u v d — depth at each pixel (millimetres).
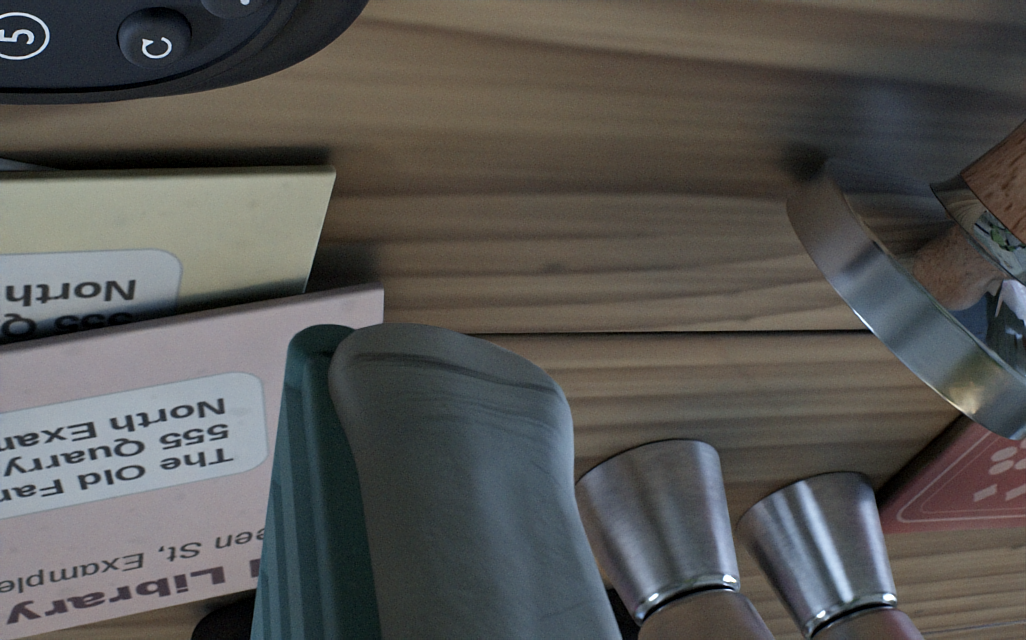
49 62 184
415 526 57
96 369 247
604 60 234
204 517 298
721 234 282
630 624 403
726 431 351
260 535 310
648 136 252
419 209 251
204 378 258
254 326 249
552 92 236
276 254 243
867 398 356
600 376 314
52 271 232
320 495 60
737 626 324
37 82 186
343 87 223
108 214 224
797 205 254
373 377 65
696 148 258
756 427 353
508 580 56
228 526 303
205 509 295
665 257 283
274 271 247
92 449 267
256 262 243
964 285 236
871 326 236
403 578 55
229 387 262
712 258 288
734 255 289
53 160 219
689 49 237
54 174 216
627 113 246
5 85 185
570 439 67
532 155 248
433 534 57
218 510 297
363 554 57
